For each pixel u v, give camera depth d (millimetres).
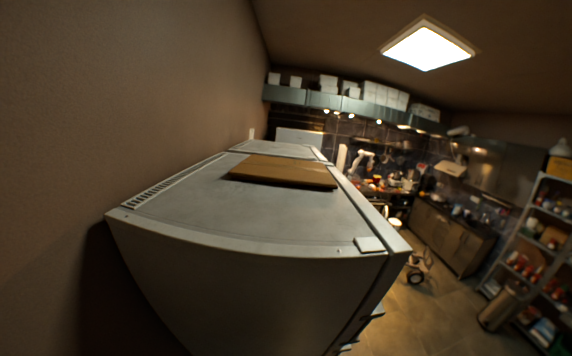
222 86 804
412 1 621
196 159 655
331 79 2092
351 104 2169
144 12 220
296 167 668
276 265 238
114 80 212
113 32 171
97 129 196
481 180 1772
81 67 135
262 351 363
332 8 884
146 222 223
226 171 574
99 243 195
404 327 1123
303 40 1444
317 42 1451
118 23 173
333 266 248
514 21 374
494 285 1224
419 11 678
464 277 1622
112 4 142
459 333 890
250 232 279
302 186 542
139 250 220
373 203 2921
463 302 1243
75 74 128
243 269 238
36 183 87
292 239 279
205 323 296
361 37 1200
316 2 843
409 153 3405
